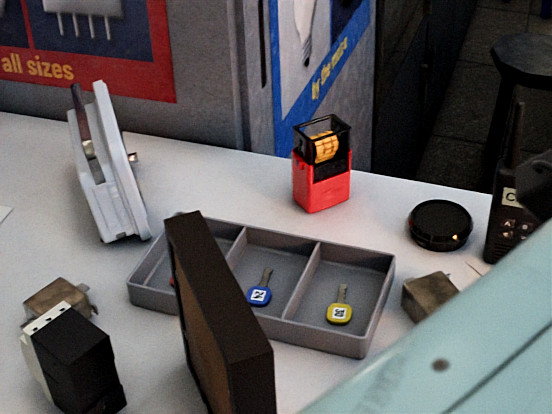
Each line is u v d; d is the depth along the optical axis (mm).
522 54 2267
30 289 801
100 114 829
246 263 818
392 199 902
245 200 910
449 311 197
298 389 689
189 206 904
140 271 787
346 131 847
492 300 195
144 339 742
